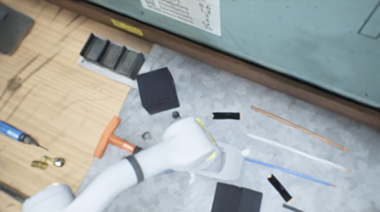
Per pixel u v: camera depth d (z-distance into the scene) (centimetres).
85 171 92.8
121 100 97.6
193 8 73.0
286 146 87.5
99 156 91.5
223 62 91.2
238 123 91.7
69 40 105.4
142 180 48.0
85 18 107.1
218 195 85.3
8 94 102.4
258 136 89.1
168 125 93.8
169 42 95.2
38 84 102.2
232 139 90.7
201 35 84.0
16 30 108.4
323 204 83.5
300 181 85.6
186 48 93.7
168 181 89.4
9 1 112.4
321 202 83.7
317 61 70.6
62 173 93.3
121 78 98.5
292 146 88.4
